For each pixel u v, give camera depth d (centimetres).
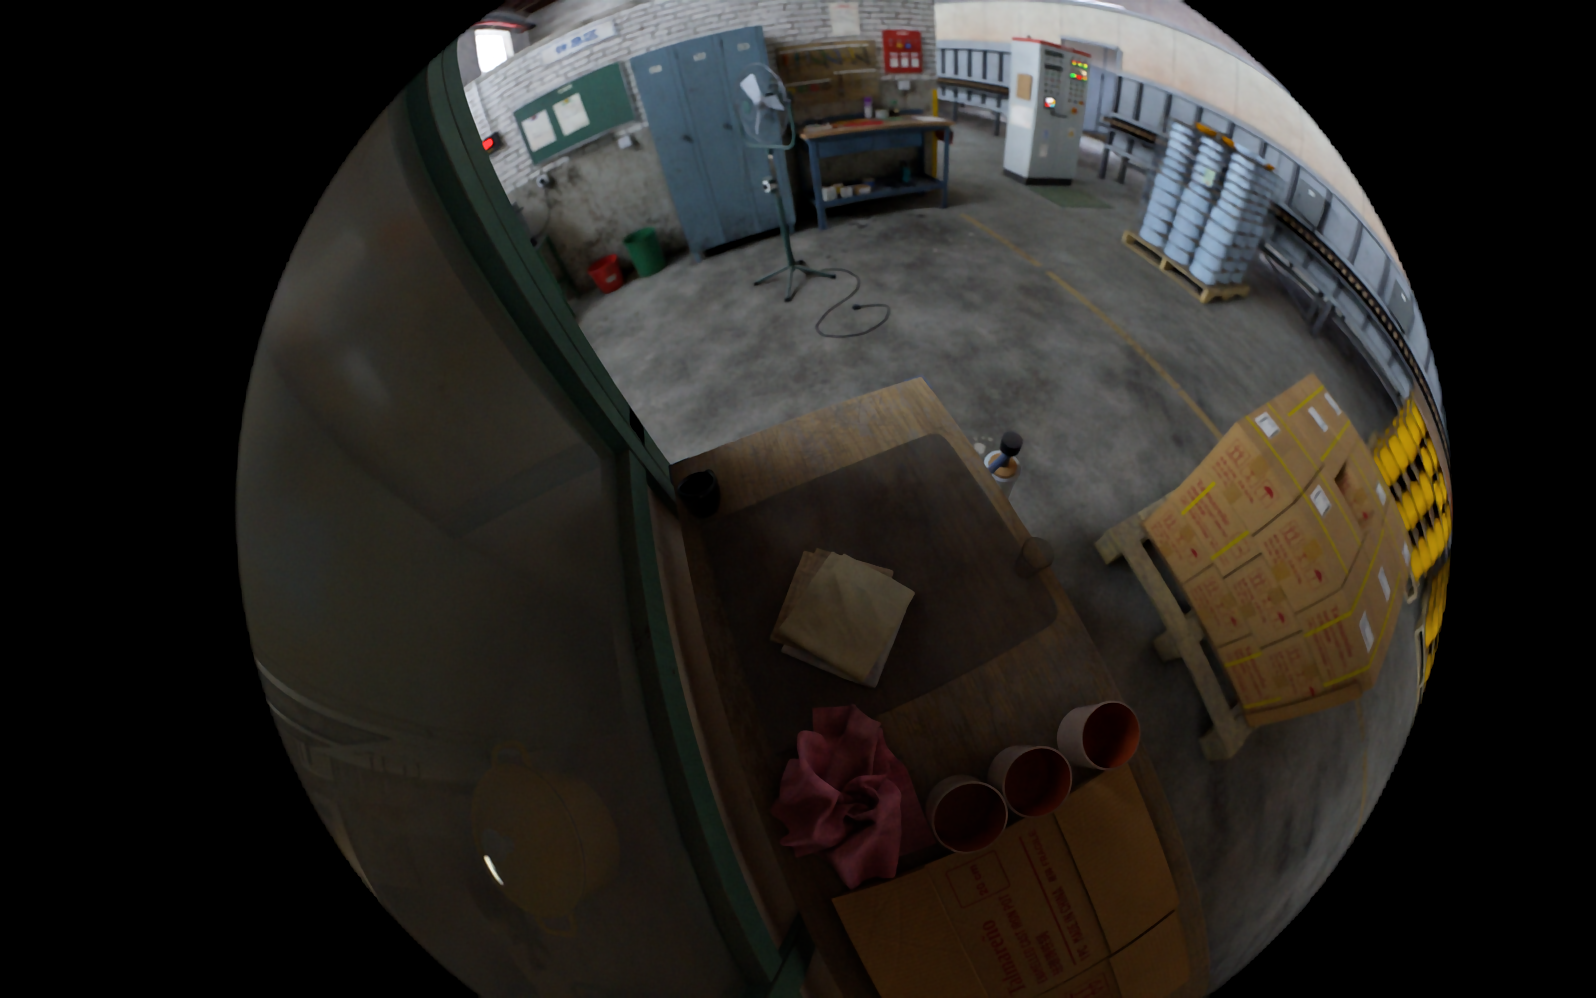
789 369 207.4
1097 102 362.7
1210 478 94.7
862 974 29.1
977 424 178.8
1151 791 36.4
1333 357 200.9
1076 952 25.6
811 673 50.1
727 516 62.8
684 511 64.0
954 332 212.9
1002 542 56.6
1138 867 30.2
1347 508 61.6
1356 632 46.0
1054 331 210.0
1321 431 75.6
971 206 312.7
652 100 167.8
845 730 44.2
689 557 59.8
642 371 222.5
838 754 43.4
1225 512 91.9
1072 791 37.7
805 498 63.2
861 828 39.4
